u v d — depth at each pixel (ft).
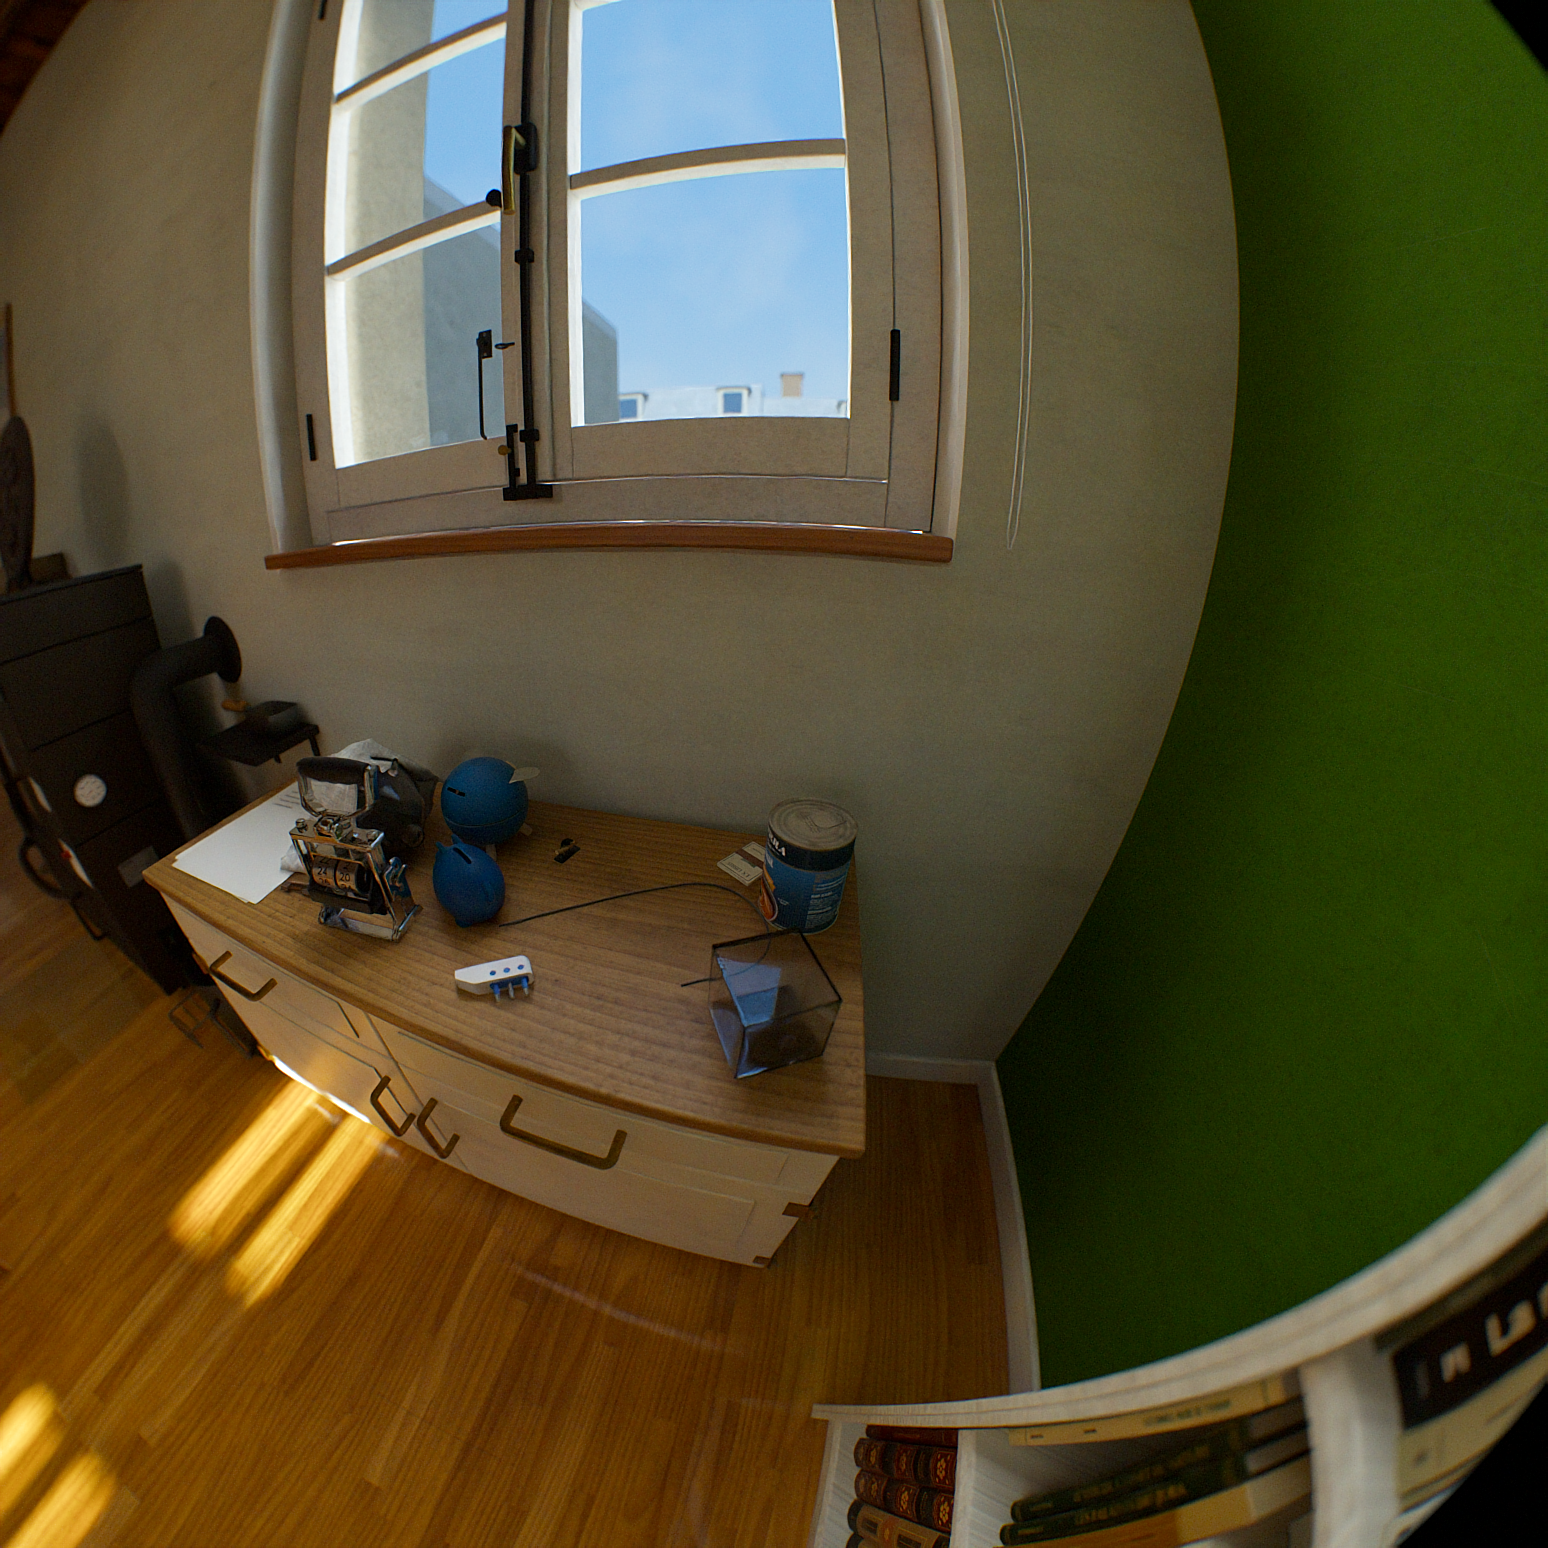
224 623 2.721
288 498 2.373
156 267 1.831
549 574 1.982
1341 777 0.705
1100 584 1.397
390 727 2.586
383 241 1.764
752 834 2.106
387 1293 1.471
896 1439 0.679
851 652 1.769
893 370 1.491
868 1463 0.674
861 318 1.470
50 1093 1.804
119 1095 1.996
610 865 1.932
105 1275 1.060
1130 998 1.415
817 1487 0.776
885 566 1.617
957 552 1.523
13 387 2.739
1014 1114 1.967
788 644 1.826
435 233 1.714
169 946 2.691
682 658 1.967
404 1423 0.960
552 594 2.014
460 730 2.439
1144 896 1.480
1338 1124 0.453
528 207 1.515
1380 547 0.566
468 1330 1.383
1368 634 0.628
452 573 2.106
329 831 1.391
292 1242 1.581
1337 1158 0.414
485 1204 1.952
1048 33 0.632
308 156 1.616
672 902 1.737
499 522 2.226
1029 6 0.594
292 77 1.341
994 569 1.504
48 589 1.847
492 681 2.266
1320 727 0.786
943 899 2.047
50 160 1.552
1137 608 1.377
